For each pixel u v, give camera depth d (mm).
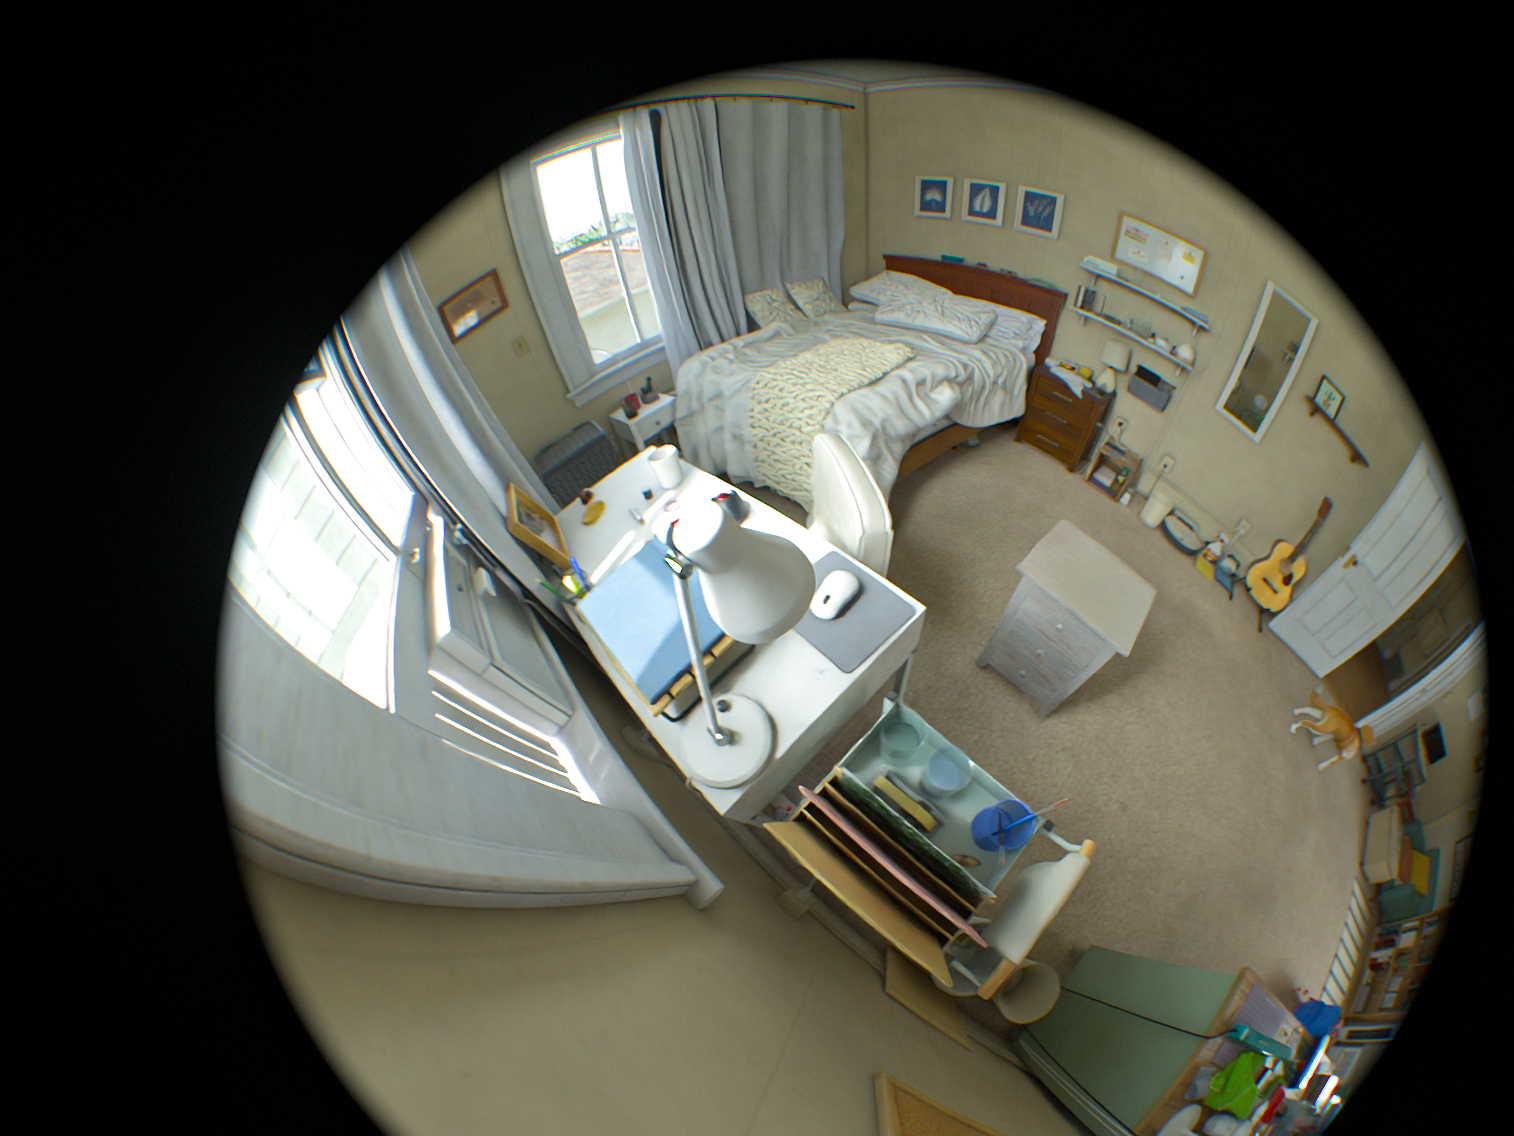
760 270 1466
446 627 302
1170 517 1922
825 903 1211
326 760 64
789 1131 173
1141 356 1329
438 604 320
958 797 684
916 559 1775
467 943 118
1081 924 1135
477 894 144
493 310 585
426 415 258
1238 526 1604
